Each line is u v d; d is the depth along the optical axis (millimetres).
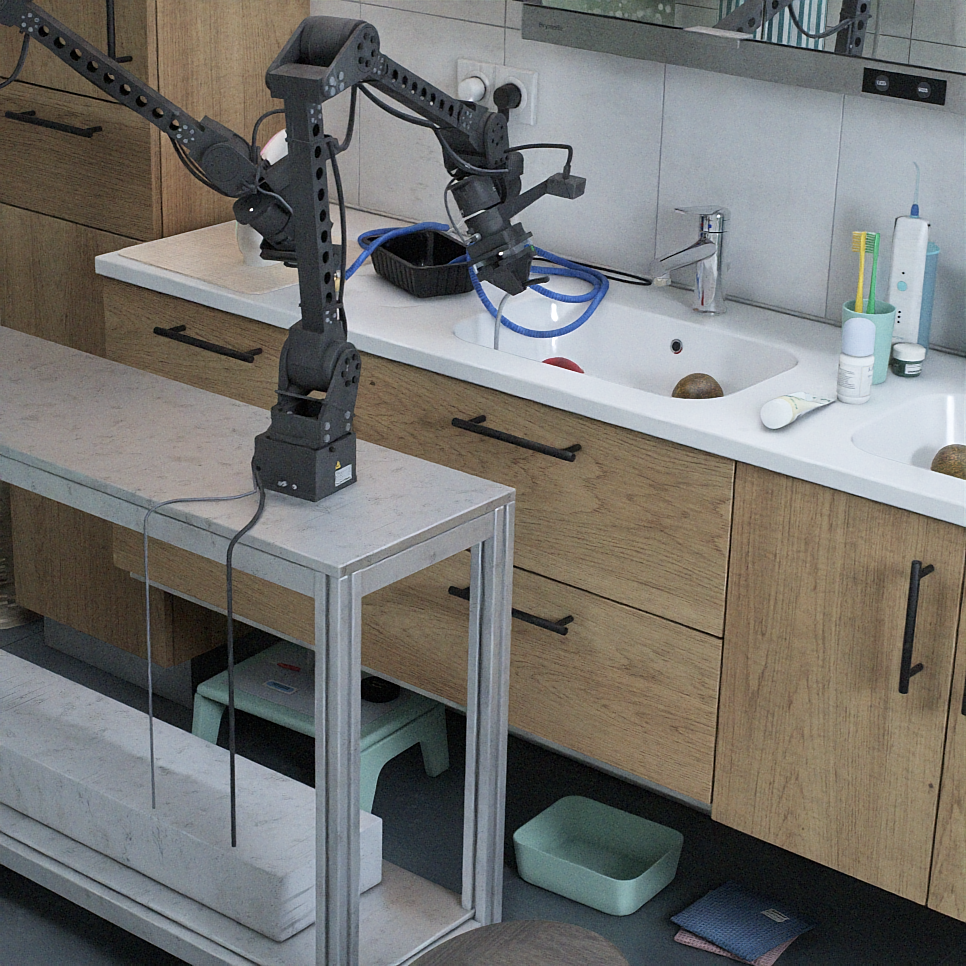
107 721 3308
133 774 3162
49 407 3069
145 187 3512
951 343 3079
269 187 3132
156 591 3768
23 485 2931
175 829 3028
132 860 3110
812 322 3195
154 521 2781
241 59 3582
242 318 3262
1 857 3202
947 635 2632
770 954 3208
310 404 2822
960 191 3008
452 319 3165
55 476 2883
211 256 3422
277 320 3198
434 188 3607
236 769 3183
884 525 2647
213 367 3331
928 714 2680
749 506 2766
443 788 3656
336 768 2688
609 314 3261
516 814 3583
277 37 3632
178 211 3558
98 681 3983
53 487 2892
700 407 2843
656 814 3595
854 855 2809
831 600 2725
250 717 3870
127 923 3051
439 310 3203
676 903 3349
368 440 3163
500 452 3008
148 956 3183
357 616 2640
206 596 3485
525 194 3032
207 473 2853
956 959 3229
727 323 3180
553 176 3011
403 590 3200
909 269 2967
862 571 2685
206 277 3316
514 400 2967
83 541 3860
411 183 3635
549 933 2432
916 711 2689
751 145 3200
